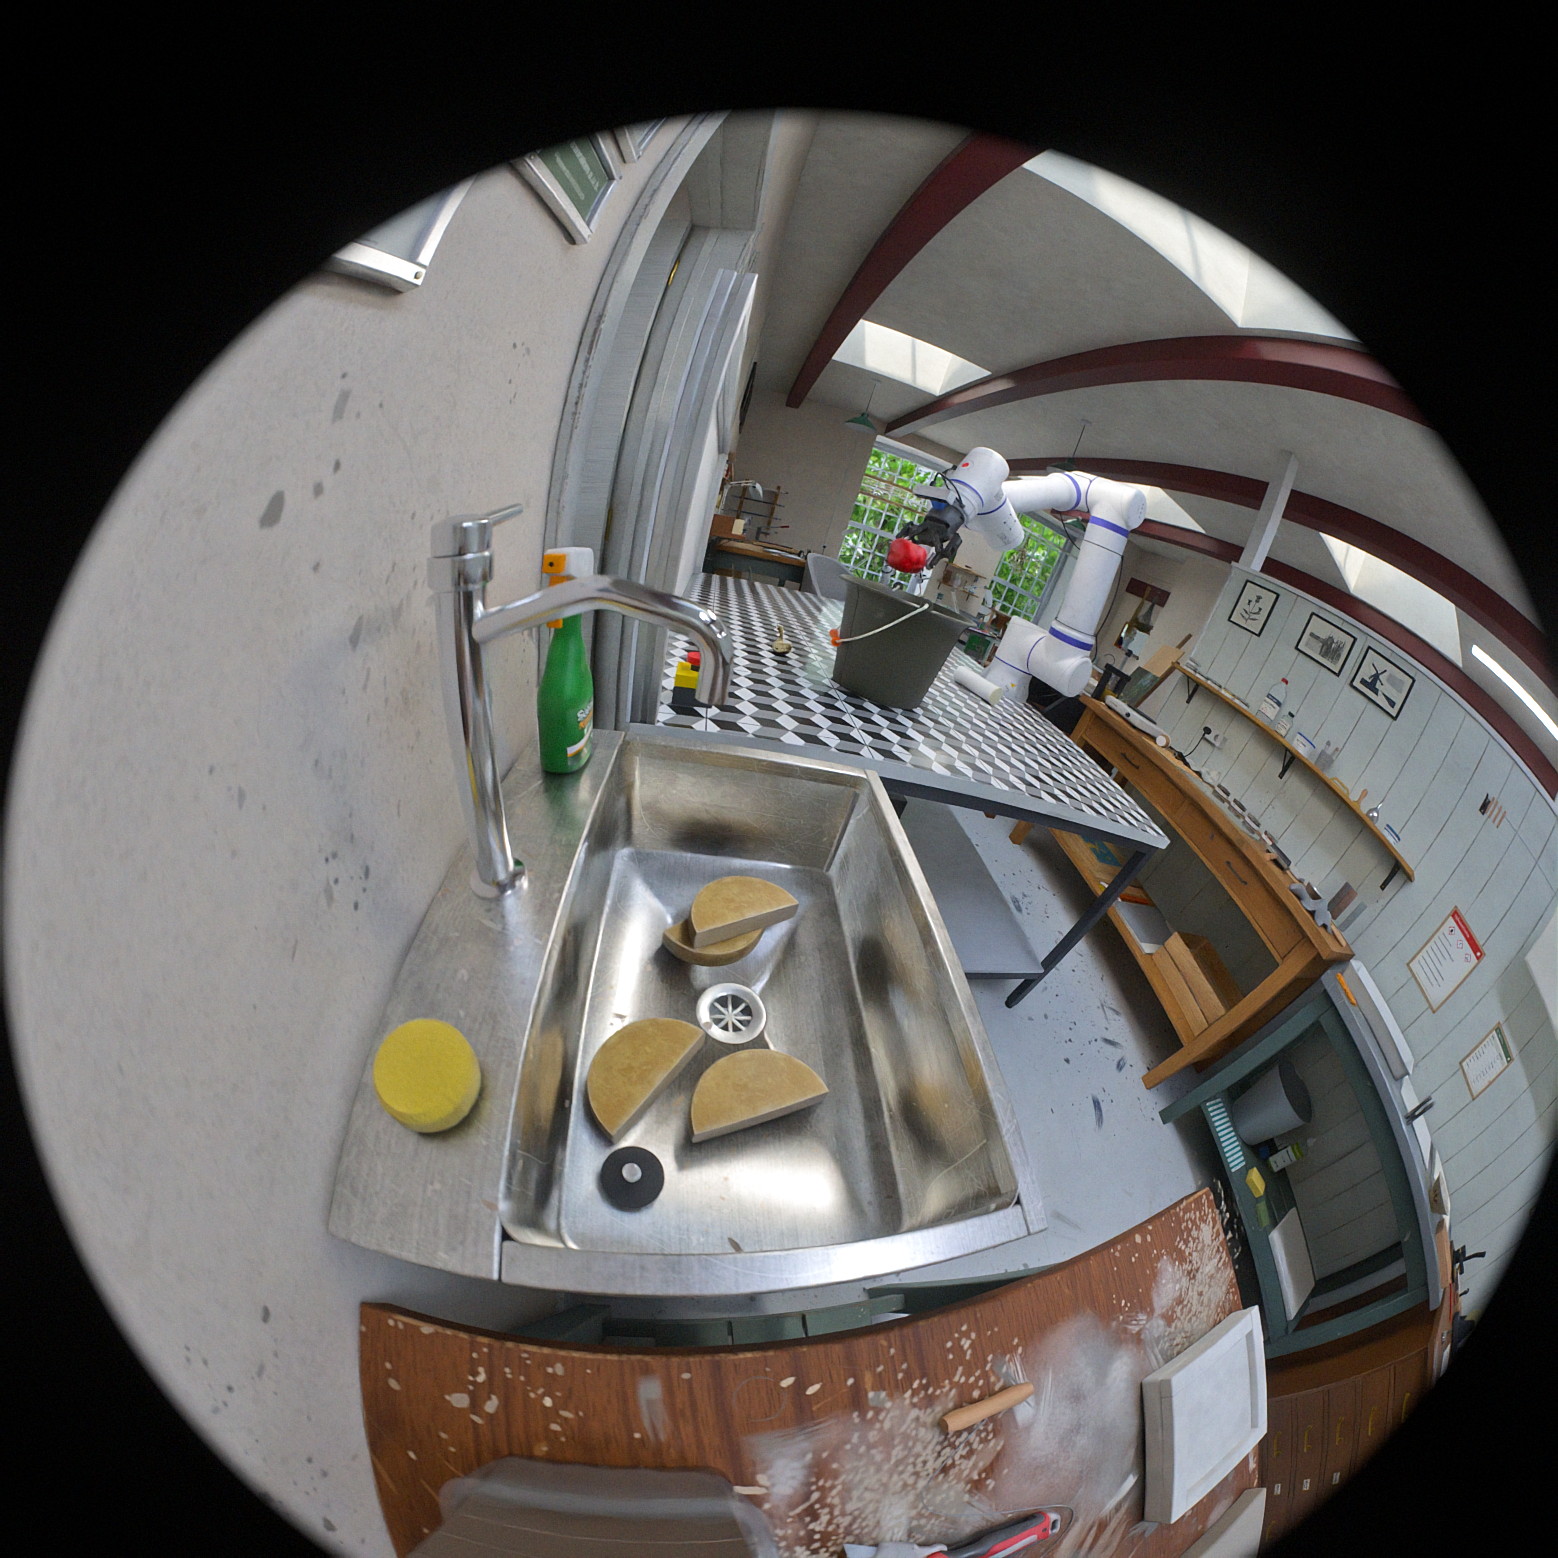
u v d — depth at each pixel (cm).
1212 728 159.2
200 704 6.4
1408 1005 64.8
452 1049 20.2
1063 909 209.5
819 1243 34.6
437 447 13.6
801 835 65.2
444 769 29.7
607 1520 6.6
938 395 238.2
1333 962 97.3
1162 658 352.0
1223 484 130.8
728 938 52.7
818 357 195.5
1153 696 413.5
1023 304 75.7
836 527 468.4
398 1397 9.6
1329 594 139.2
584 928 43.7
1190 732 175.6
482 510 22.3
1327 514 71.8
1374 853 84.5
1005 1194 26.3
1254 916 107.4
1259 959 138.4
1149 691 354.6
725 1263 19.3
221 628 6.1
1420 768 58.4
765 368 258.1
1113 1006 169.5
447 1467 7.5
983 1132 30.7
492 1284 34.7
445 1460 7.8
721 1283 18.5
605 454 79.2
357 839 19.8
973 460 65.3
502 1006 25.6
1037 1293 24.0
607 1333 53.2
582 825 38.9
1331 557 107.1
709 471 117.3
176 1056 6.1
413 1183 16.7
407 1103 17.3
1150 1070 148.7
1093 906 120.1
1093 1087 137.1
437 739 27.6
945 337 137.3
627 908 55.5
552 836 37.0
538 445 24.9
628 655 128.9
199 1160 5.9
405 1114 17.0
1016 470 333.2
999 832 245.3
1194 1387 14.6
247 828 10.7
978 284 71.8
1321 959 90.5
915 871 46.7
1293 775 121.2
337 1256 13.1
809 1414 16.7
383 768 21.4
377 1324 12.5
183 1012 6.8
